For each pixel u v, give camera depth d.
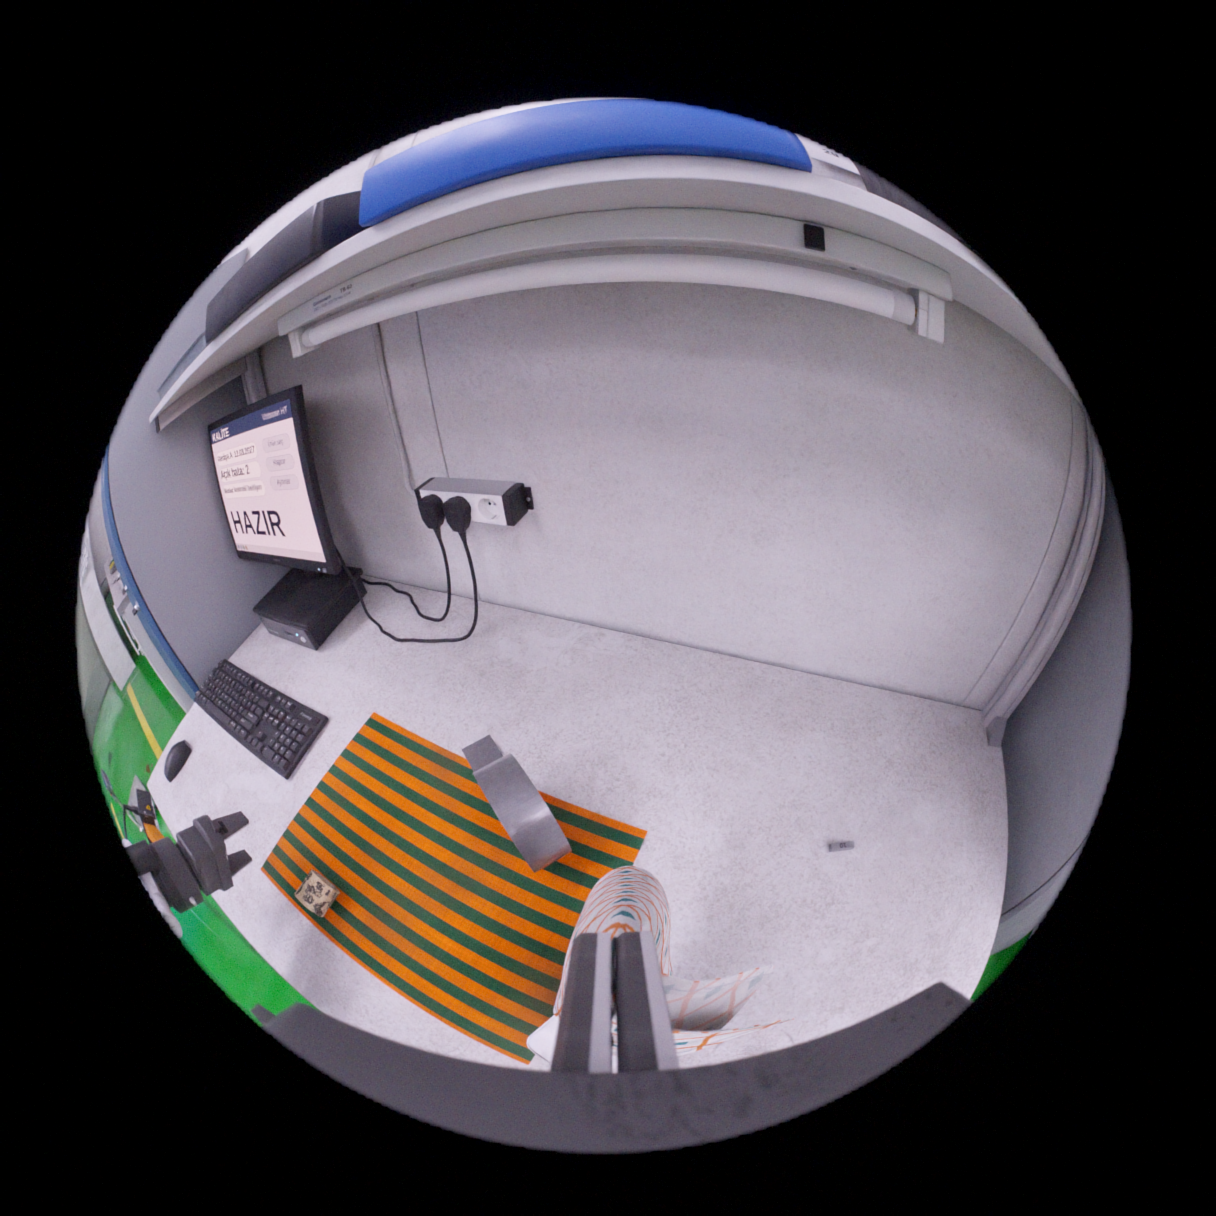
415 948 0.412
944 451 0.401
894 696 0.653
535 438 0.610
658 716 0.668
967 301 0.199
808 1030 0.305
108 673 1.668
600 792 0.581
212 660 0.776
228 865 0.330
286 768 0.584
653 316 0.438
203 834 0.305
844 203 0.095
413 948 0.412
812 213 0.136
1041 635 0.433
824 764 0.581
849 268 0.198
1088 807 0.206
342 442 0.735
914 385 0.369
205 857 0.288
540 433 0.602
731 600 0.683
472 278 0.272
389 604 0.898
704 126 0.075
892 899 0.414
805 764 0.586
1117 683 0.208
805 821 0.522
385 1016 0.331
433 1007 0.353
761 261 0.209
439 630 0.830
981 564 0.464
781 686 0.692
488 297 0.473
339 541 0.955
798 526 0.558
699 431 0.523
